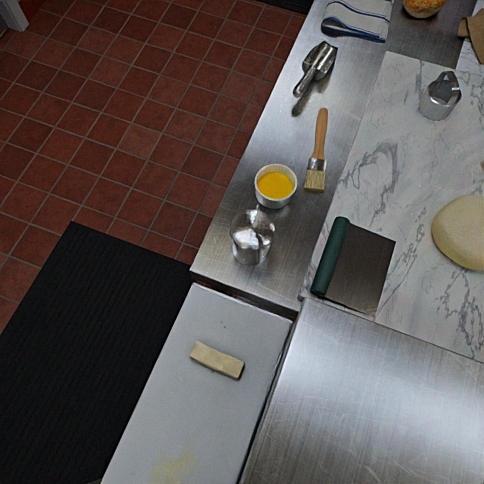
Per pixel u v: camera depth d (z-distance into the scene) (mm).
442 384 569
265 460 533
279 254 779
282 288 754
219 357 692
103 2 2295
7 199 1842
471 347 692
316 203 820
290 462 533
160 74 2115
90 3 2290
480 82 901
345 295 714
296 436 544
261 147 868
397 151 835
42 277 1705
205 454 662
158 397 693
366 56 962
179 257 1746
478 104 879
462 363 580
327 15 981
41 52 2159
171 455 662
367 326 598
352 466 531
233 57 2158
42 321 1636
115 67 2126
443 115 850
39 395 1534
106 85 2084
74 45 2179
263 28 2234
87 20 2244
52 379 1558
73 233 1776
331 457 535
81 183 1875
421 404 560
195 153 1940
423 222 777
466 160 828
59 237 1775
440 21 1002
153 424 678
